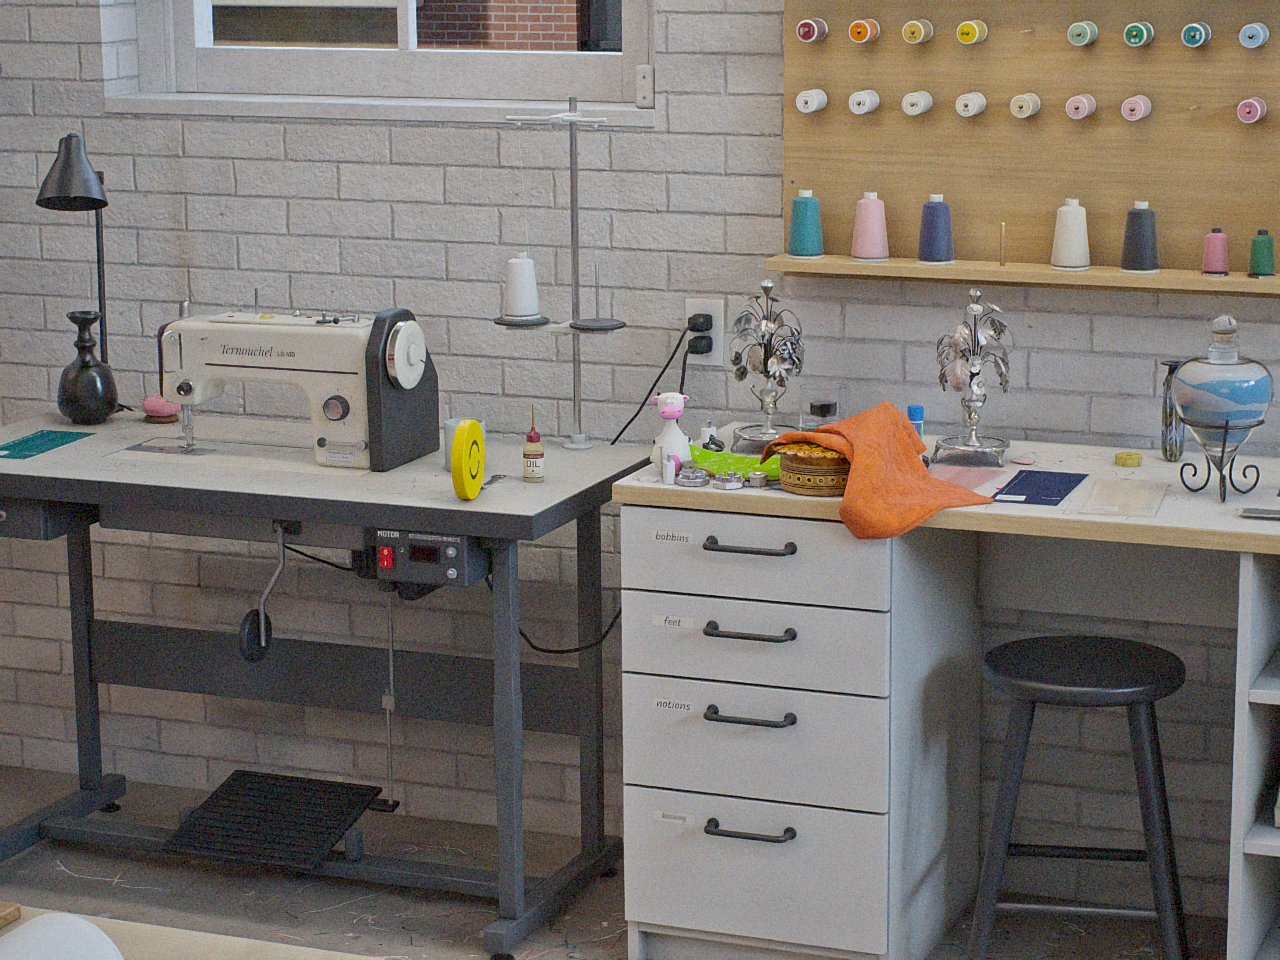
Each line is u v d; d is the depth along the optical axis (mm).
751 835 4425
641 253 4963
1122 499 4282
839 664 4357
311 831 4952
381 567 4530
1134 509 4214
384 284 5163
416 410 4820
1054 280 4552
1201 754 4762
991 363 4766
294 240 5215
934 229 4632
